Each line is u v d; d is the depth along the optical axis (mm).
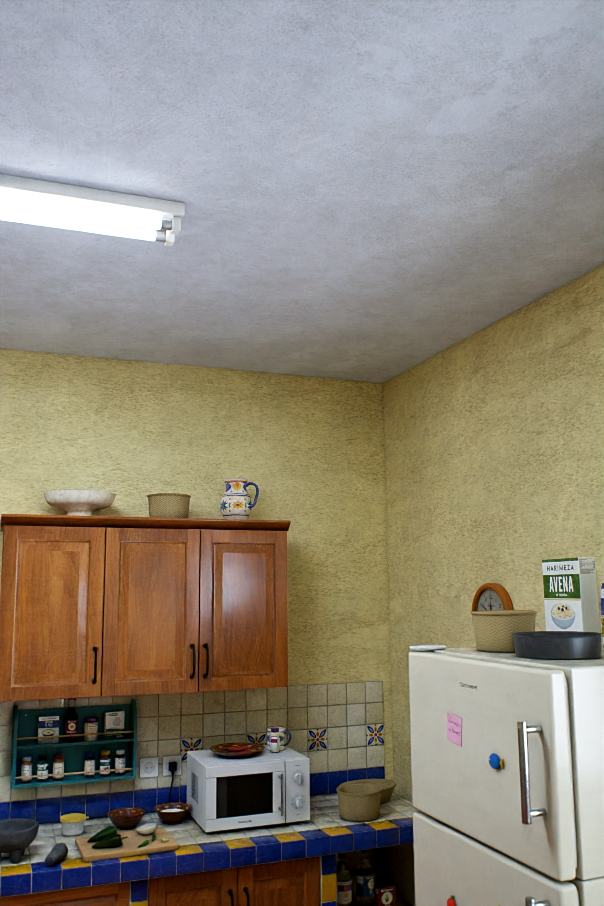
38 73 1701
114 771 3504
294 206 2320
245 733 3747
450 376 3675
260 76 1724
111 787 3494
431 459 3799
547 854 1815
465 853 2126
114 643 3293
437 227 2464
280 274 2824
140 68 1691
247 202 2293
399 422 4128
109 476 3726
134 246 2579
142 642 3335
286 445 4073
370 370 4082
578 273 2834
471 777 2122
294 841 3136
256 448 4012
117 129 1918
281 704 3831
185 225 2434
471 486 3463
